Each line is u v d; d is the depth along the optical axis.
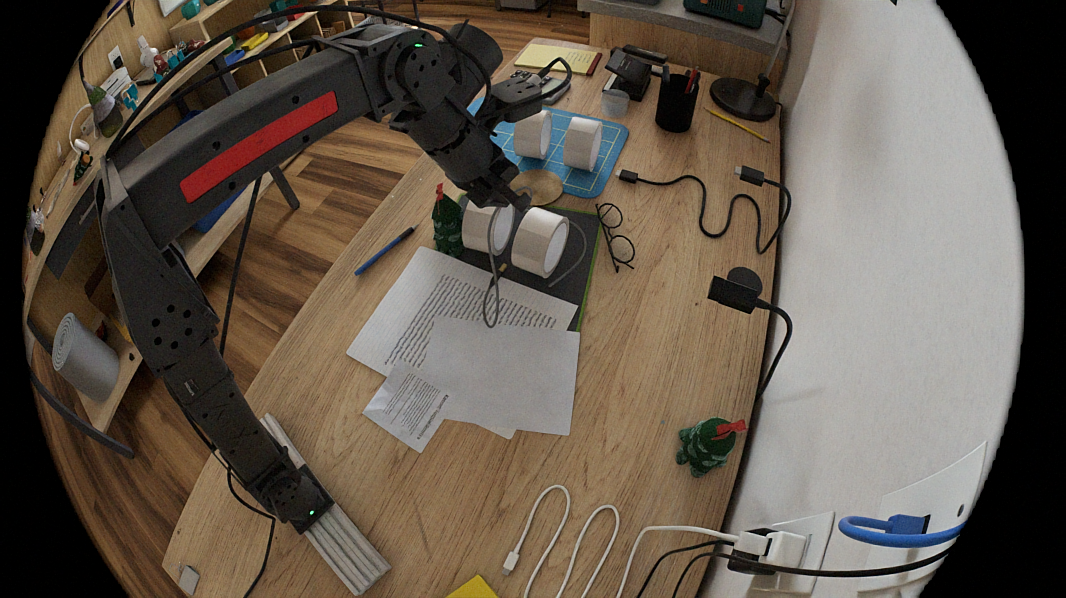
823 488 0.288
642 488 0.493
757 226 0.707
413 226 0.738
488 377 0.583
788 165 0.782
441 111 0.360
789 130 0.828
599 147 0.799
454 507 0.494
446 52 0.343
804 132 0.694
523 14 2.899
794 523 0.301
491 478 0.513
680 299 0.637
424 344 0.616
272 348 1.468
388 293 0.672
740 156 0.811
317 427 0.557
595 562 0.447
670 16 0.988
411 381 0.588
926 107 0.239
